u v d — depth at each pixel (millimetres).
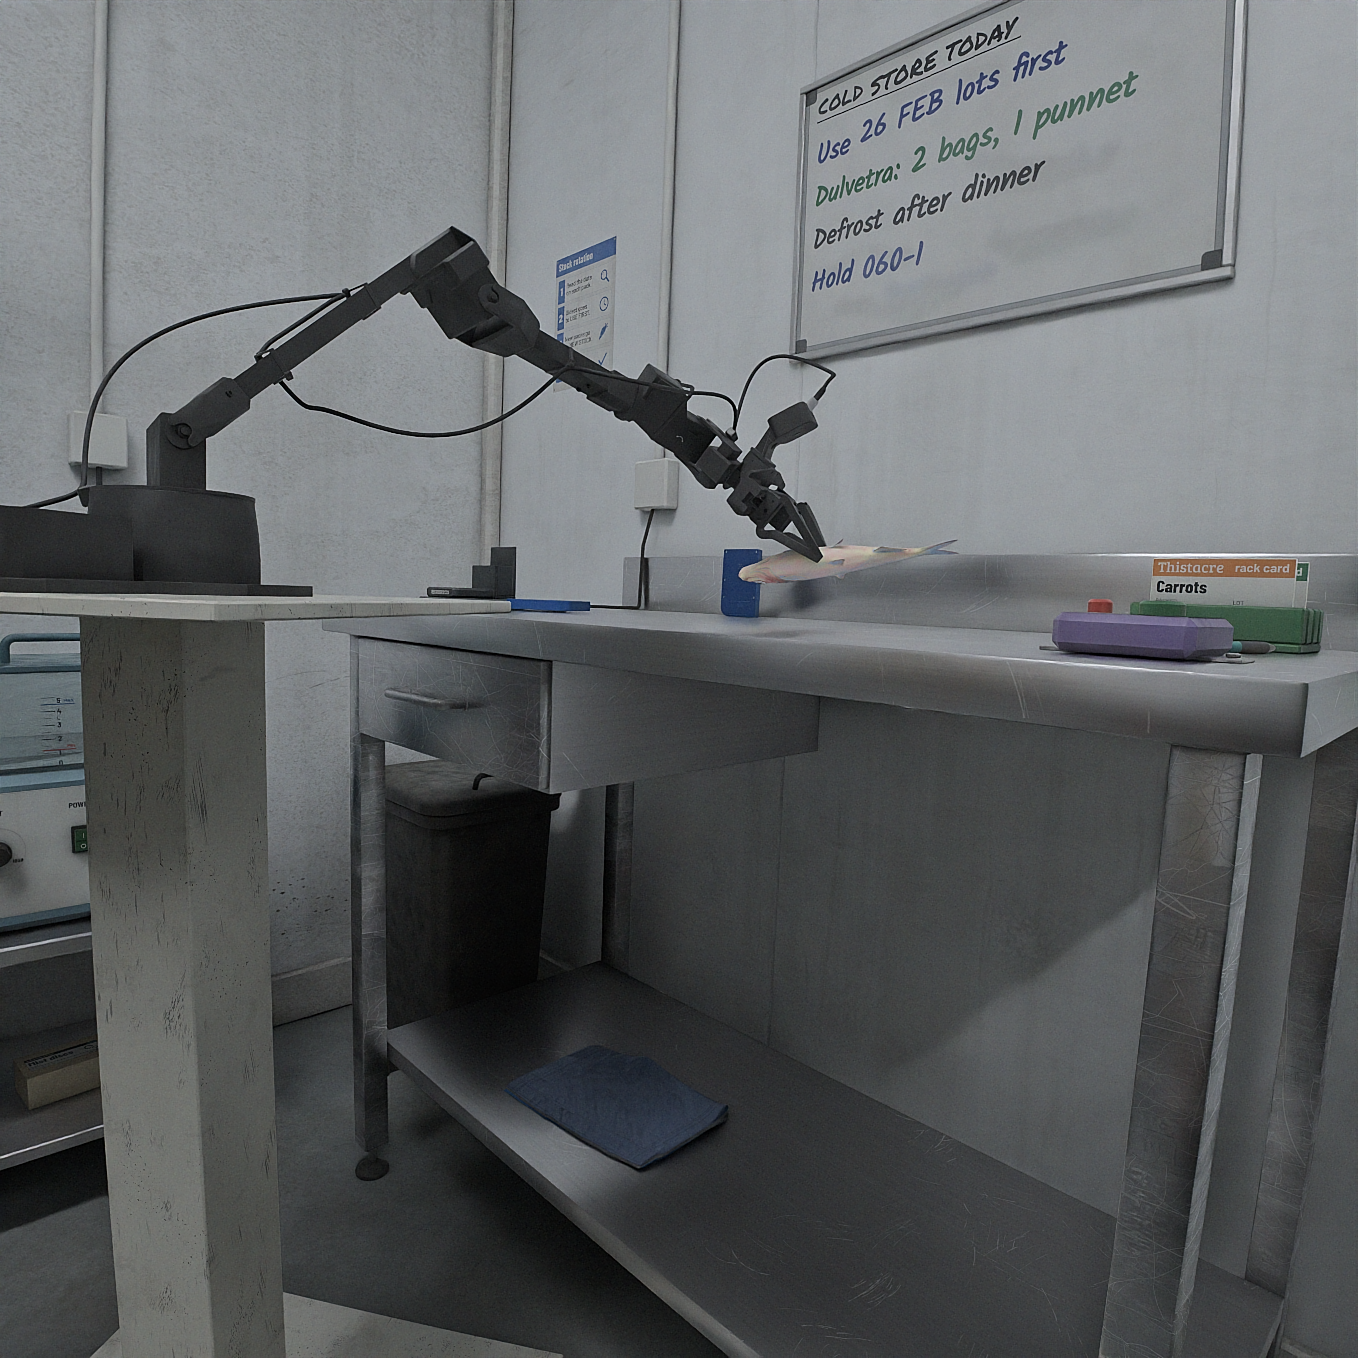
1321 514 901
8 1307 1037
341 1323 1041
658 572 1589
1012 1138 1182
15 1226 1176
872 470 1302
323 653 1804
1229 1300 861
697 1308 849
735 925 1546
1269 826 948
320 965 1843
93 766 685
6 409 1387
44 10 1355
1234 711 434
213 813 701
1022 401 1132
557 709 932
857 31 1282
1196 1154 480
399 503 1889
